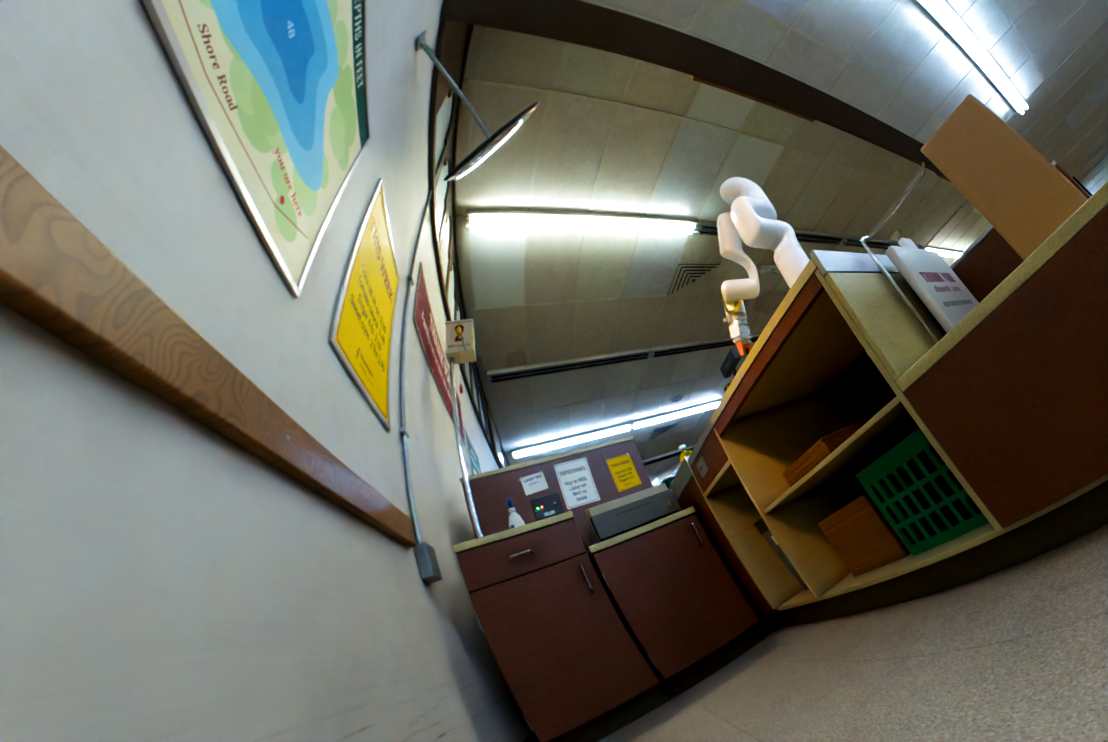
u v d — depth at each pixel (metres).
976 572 0.805
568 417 4.472
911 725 0.365
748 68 2.029
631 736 0.527
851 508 1.057
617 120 2.290
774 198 4.310
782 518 1.187
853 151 4.499
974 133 0.824
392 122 0.410
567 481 1.375
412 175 0.676
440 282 1.279
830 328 1.219
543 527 0.892
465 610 0.530
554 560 0.844
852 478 1.516
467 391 1.914
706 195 3.590
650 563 1.130
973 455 0.718
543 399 3.799
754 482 1.211
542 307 2.945
